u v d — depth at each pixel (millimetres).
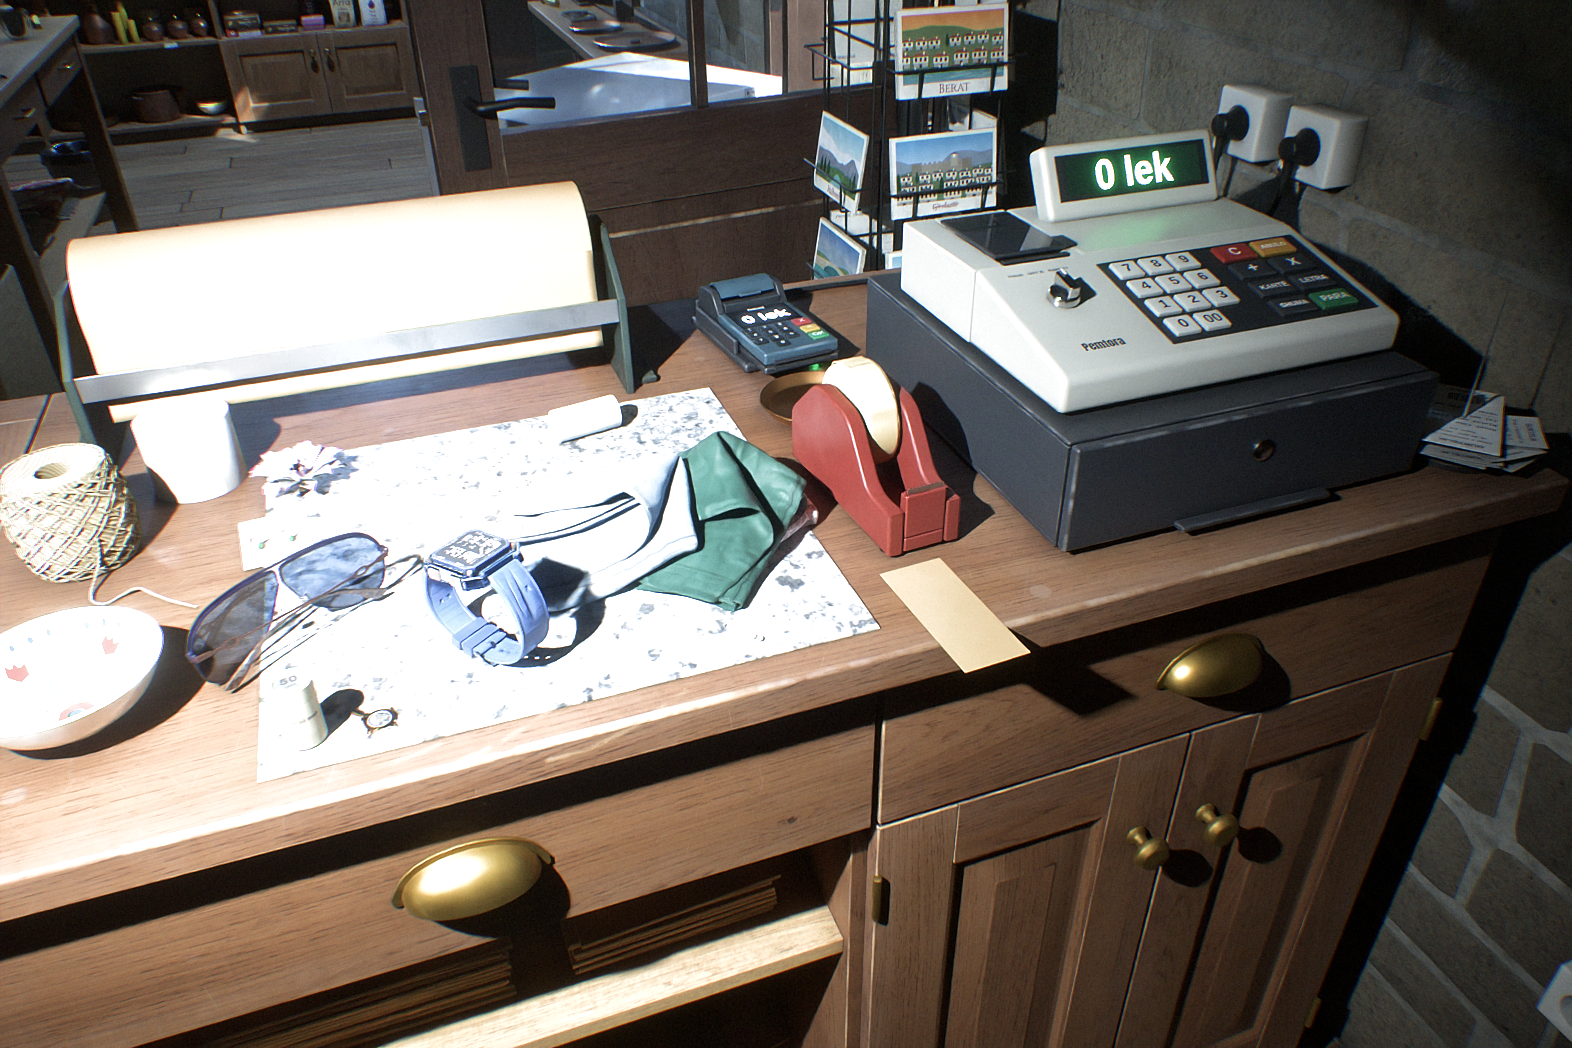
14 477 800
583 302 1035
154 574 833
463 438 1000
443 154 1696
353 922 732
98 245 916
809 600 794
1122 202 999
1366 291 907
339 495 921
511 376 1110
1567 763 1084
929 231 970
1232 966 1208
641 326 1210
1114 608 801
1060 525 828
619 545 810
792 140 1941
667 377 1103
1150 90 1460
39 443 1006
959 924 993
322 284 954
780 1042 1227
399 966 767
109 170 4195
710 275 2001
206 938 696
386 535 870
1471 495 903
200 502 918
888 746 828
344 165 5134
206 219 4498
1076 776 930
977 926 999
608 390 1081
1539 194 998
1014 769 895
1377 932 1372
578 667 736
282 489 930
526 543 830
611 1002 932
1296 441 854
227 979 719
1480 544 967
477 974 913
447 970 898
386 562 839
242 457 946
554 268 1014
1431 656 1037
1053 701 869
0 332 2671
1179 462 821
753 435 1002
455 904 721
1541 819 1123
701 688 719
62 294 918
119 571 836
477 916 769
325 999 872
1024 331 838
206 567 839
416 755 672
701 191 1911
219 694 720
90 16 5272
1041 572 821
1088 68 1572
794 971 1196
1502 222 1036
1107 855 1007
